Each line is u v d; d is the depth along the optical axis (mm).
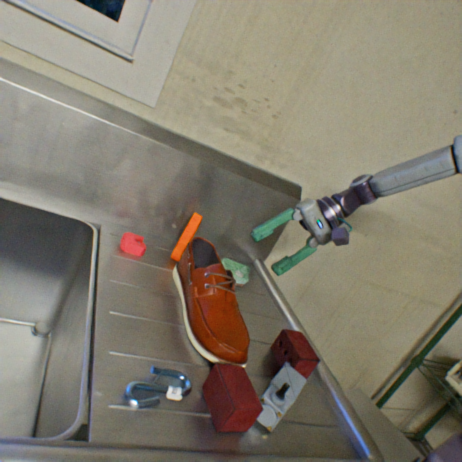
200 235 988
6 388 772
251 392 536
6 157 783
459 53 973
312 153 1009
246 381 551
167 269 831
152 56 799
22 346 875
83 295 691
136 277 753
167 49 799
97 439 432
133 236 844
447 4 904
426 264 1331
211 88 865
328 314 1332
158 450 439
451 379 1395
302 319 1312
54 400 628
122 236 868
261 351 727
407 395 1728
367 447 602
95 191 863
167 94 848
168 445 466
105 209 890
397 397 1715
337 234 648
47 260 872
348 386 1578
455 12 918
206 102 877
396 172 649
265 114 925
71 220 841
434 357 1630
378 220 1178
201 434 502
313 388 700
